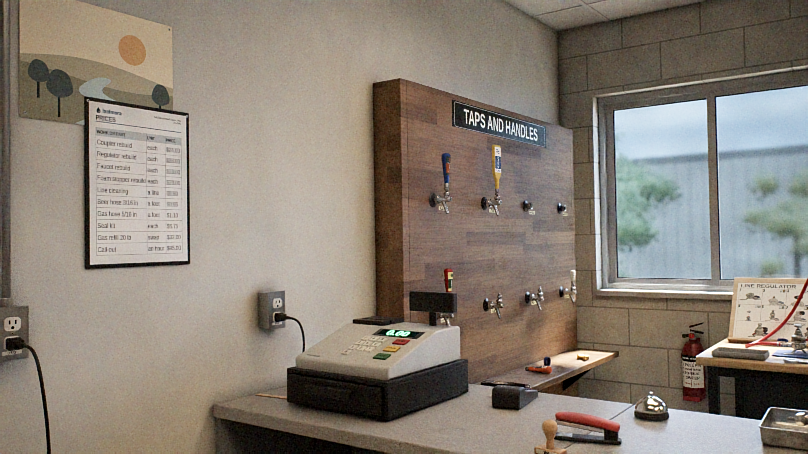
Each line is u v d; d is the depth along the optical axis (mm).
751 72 3403
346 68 2478
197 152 1946
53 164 1616
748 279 3347
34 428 1565
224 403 1965
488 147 3040
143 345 1793
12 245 1538
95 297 1691
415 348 1852
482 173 2991
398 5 2745
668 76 3637
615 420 1711
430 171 2664
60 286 1622
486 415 1781
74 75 1660
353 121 2501
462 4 3146
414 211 2570
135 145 1783
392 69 2701
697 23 3554
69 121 1647
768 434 1483
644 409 1714
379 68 2634
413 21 2826
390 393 1737
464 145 2875
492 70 3359
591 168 3880
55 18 1626
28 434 1554
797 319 3122
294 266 2241
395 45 2721
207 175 1972
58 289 1618
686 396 3451
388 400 1730
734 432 1590
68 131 1648
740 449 1463
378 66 2629
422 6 2882
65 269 1633
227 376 2010
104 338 1707
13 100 1548
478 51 3253
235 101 2062
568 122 3962
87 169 1677
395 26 2725
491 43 3358
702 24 3539
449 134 2782
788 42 3310
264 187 2146
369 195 2564
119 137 1747
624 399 3759
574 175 3938
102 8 1723
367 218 2551
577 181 3927
